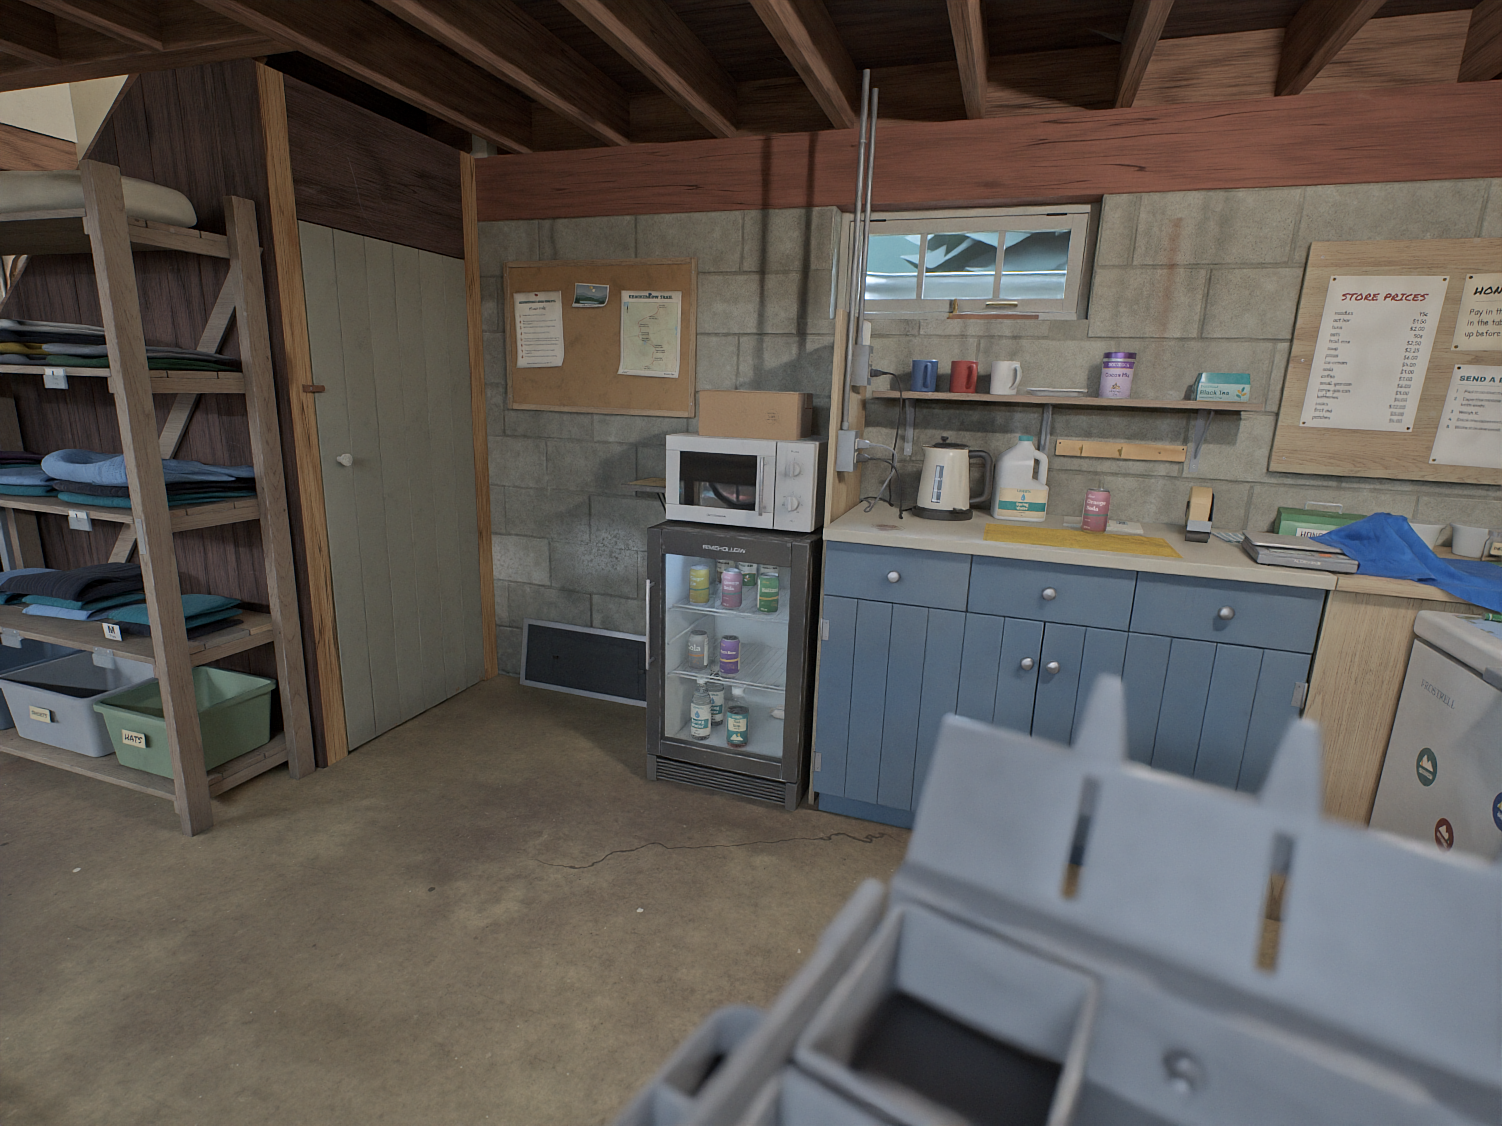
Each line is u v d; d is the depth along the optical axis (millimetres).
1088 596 1886
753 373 2648
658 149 2595
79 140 3466
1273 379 2153
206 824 2120
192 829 2083
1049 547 1892
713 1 1998
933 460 2230
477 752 2611
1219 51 2087
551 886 1935
